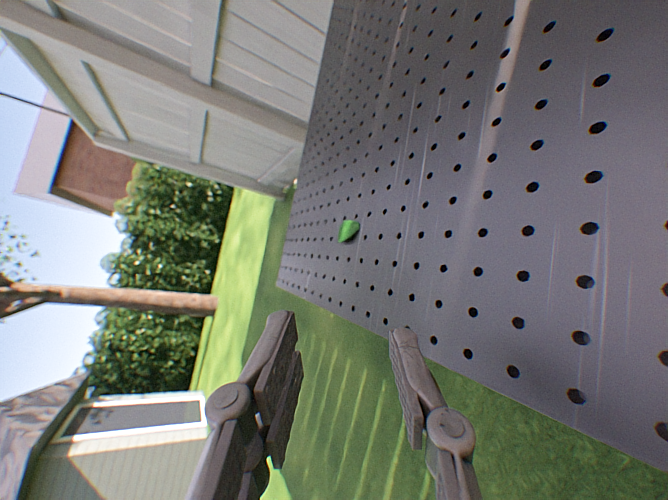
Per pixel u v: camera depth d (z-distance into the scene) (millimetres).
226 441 76
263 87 1374
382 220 259
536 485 664
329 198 375
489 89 185
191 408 4770
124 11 1061
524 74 165
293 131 1604
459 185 190
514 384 135
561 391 119
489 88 185
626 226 112
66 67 1504
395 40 308
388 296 229
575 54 143
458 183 191
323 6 899
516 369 144
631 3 126
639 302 105
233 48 1151
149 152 2491
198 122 1794
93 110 1984
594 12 139
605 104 127
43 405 3706
